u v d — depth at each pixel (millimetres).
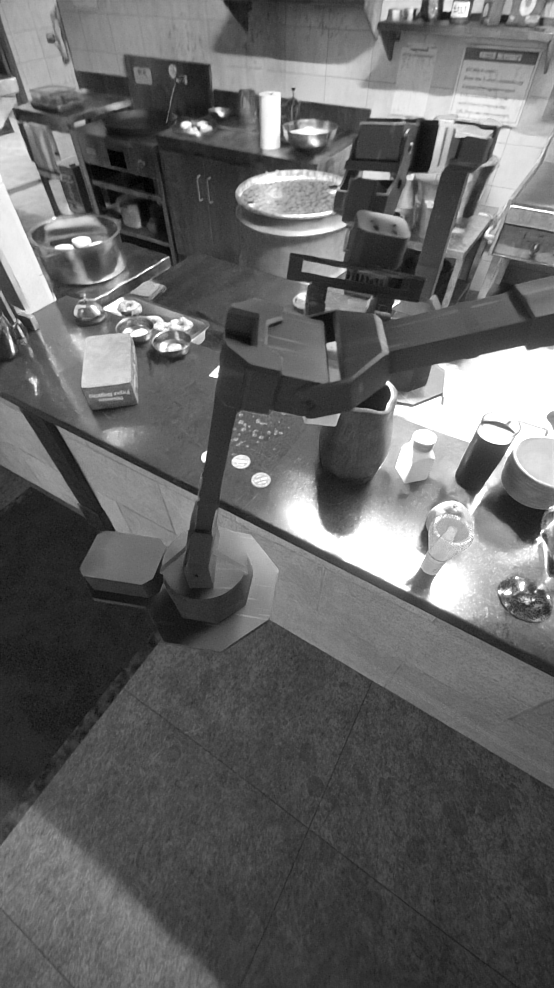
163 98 3332
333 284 469
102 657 1627
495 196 2706
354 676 1580
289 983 1128
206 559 516
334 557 706
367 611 1212
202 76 3088
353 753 1433
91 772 1409
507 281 2979
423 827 1317
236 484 802
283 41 2737
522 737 1242
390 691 1554
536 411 1133
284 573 1330
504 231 2163
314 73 2764
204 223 3108
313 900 1221
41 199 4529
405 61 2503
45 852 1291
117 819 1335
